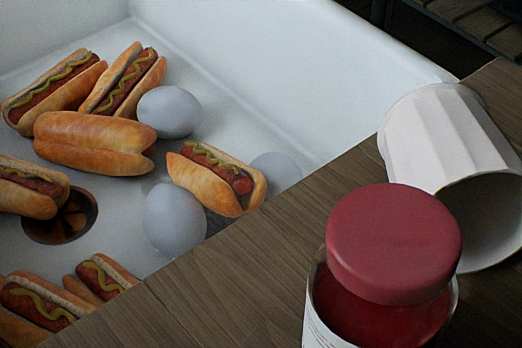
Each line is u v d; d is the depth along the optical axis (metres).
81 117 0.794
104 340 0.395
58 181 0.759
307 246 0.443
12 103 0.842
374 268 0.295
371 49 0.671
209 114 0.890
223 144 0.853
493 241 0.433
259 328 0.402
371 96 0.704
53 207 0.742
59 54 0.978
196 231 0.707
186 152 0.784
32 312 0.555
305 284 0.423
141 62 0.886
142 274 0.721
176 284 0.423
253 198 0.694
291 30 0.757
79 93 0.872
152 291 0.420
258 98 0.874
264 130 0.870
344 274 0.299
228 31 0.856
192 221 0.702
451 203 0.461
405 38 2.172
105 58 0.971
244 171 0.710
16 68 0.949
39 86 0.865
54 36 0.963
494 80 0.559
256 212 0.462
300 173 0.759
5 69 0.937
